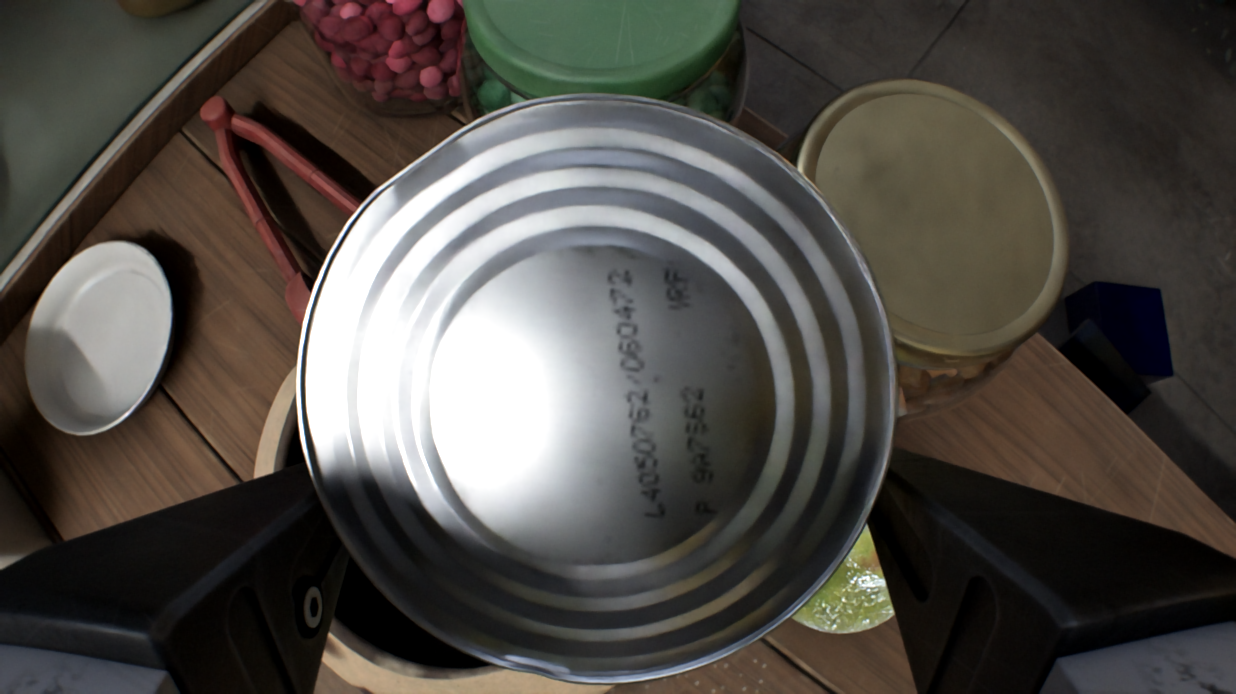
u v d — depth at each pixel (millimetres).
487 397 80
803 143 216
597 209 77
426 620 85
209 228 369
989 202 213
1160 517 331
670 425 80
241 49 385
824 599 266
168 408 342
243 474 334
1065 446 342
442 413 80
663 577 84
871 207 211
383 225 77
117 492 330
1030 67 1471
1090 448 341
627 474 81
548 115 76
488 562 83
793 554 83
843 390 80
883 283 205
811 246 77
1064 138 1421
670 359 79
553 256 78
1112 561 55
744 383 80
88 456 334
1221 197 1400
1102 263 1343
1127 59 1498
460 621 85
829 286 78
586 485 82
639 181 77
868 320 79
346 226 77
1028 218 212
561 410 80
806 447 81
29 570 53
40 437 336
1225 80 1499
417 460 82
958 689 66
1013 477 338
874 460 81
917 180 214
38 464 332
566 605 84
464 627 85
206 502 77
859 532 82
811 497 82
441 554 84
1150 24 1537
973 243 209
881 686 312
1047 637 50
